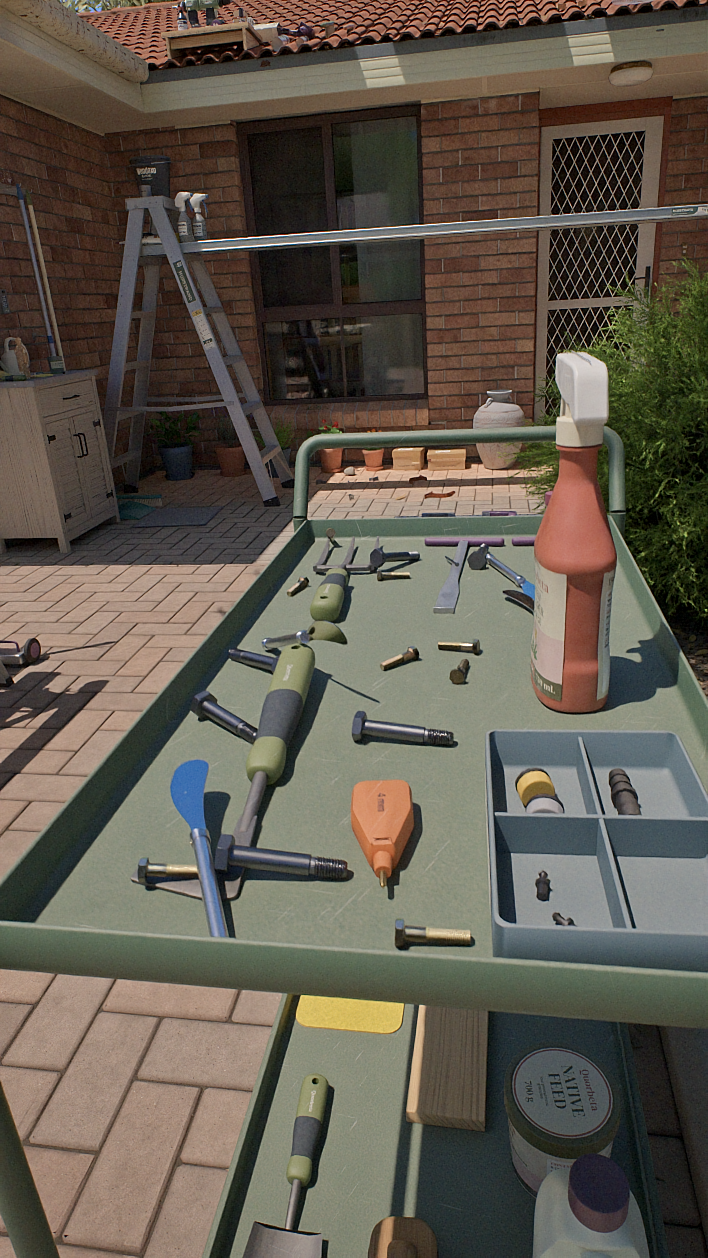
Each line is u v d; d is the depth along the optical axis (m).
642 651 0.735
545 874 0.446
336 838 0.504
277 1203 0.831
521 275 5.059
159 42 5.308
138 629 2.944
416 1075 0.939
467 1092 0.915
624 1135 0.877
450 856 0.481
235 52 4.427
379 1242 0.750
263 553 3.772
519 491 4.657
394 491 4.864
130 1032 1.282
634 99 5.094
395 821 0.481
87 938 0.399
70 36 3.639
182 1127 1.125
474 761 0.578
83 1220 1.016
